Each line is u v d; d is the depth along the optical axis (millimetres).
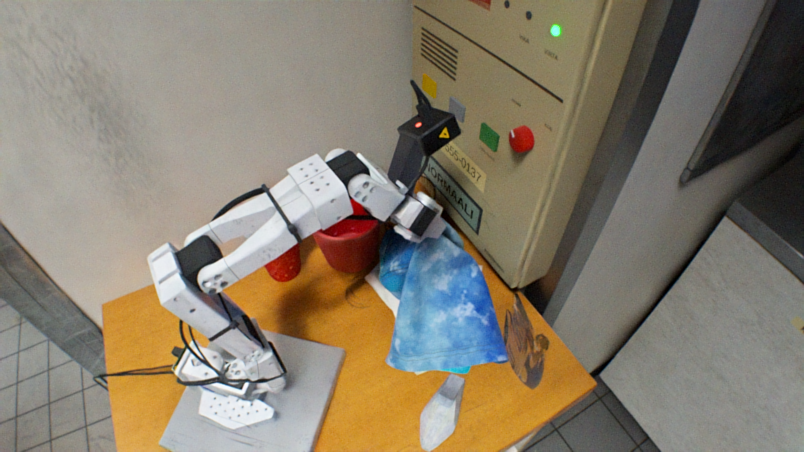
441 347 518
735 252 749
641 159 433
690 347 929
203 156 530
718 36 347
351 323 574
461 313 518
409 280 496
